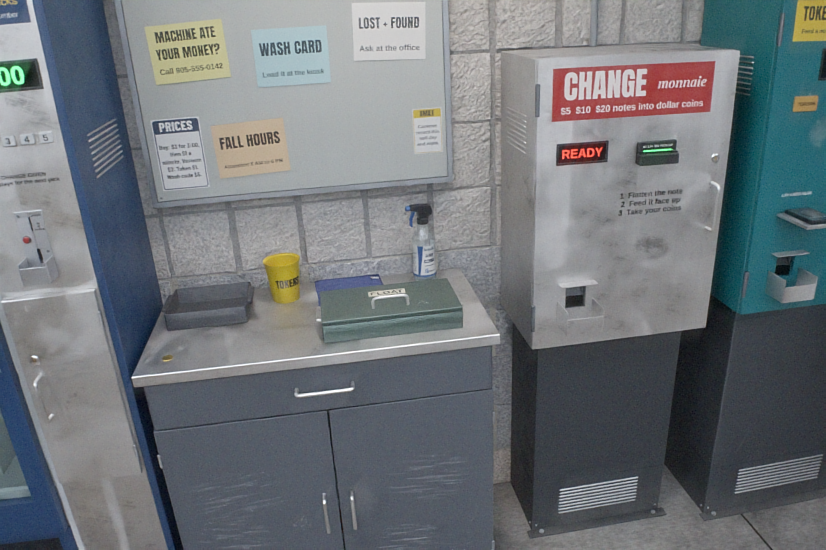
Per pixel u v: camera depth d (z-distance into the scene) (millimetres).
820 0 1603
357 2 1752
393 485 1813
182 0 1679
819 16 1618
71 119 1375
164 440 1644
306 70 1795
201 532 1769
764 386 2101
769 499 2306
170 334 1753
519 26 1873
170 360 1620
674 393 2399
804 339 2056
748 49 1748
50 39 1294
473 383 1731
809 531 2162
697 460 2279
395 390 1699
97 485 1695
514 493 2426
